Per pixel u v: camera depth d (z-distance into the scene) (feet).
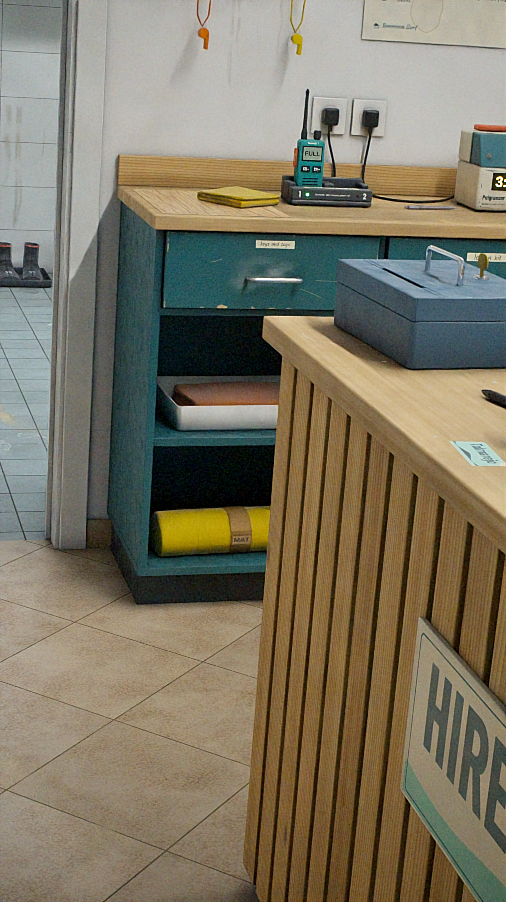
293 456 6.969
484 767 4.883
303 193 11.212
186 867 8.114
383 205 11.579
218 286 10.618
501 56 12.137
